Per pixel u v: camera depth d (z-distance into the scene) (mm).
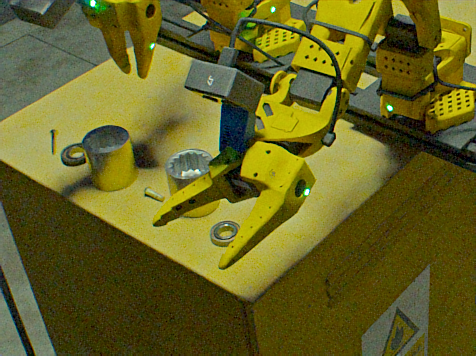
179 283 877
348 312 1004
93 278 992
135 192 907
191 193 695
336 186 925
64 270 1028
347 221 928
